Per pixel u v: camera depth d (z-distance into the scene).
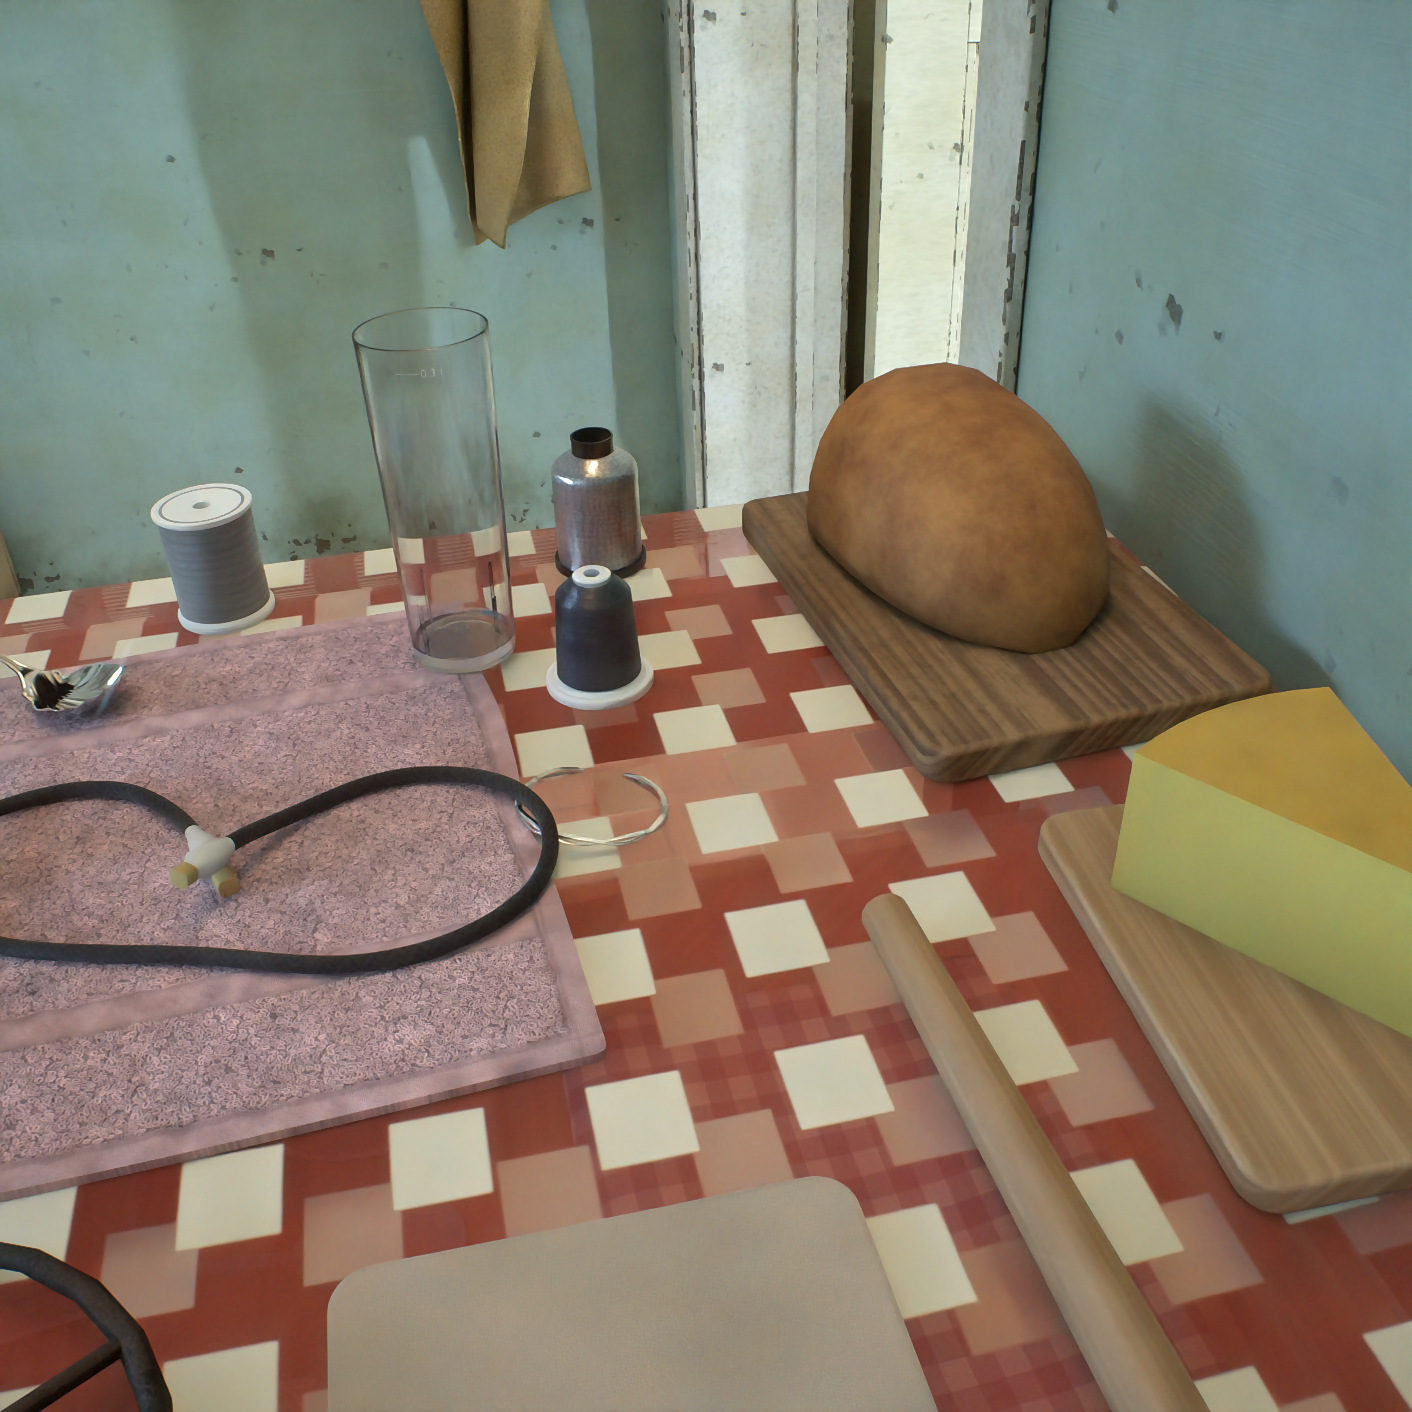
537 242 1.943
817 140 1.755
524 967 0.482
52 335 1.863
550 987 0.473
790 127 1.739
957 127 1.731
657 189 1.940
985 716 0.579
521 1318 0.368
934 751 0.562
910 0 1.633
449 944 0.485
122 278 1.845
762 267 1.830
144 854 0.541
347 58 1.761
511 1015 0.462
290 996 0.473
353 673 0.651
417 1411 0.346
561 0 1.780
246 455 2.016
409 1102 0.434
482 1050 0.450
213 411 1.970
